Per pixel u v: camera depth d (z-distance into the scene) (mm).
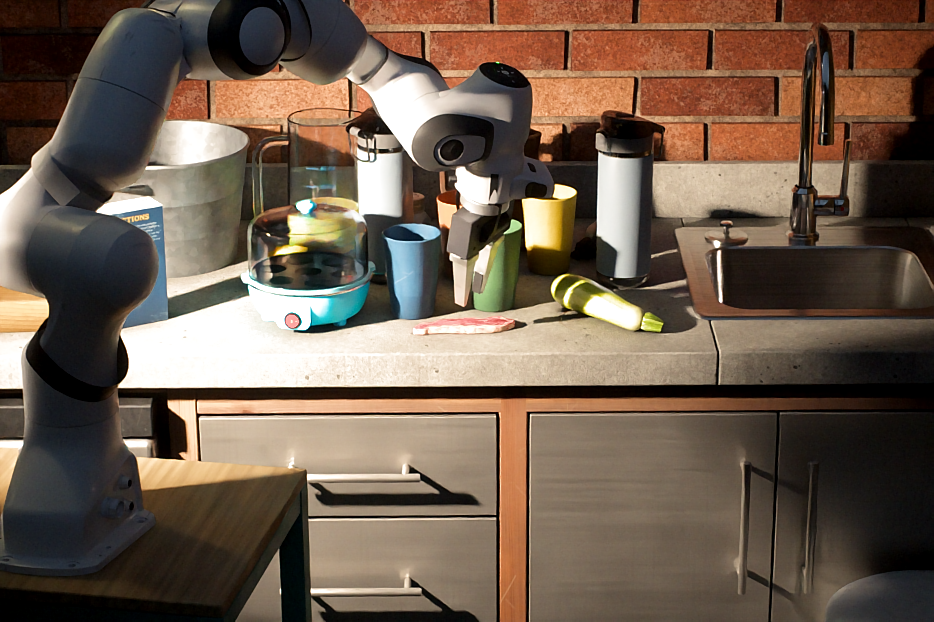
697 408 3275
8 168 3743
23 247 2657
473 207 3157
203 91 3727
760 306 3658
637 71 3726
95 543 2714
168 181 3439
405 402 3270
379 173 3417
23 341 3264
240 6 2719
